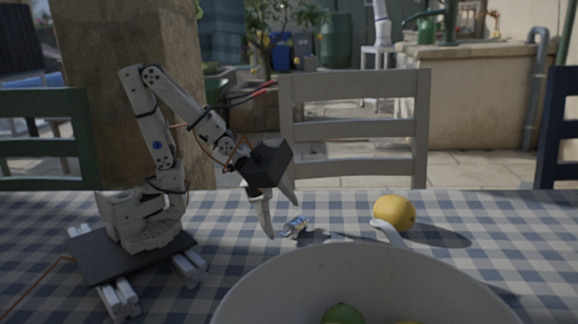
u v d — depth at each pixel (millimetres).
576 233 589
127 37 1000
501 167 2799
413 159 1056
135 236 542
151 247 536
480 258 541
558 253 543
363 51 4649
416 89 1017
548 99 953
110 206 506
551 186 990
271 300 387
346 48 6191
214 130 533
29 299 504
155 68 487
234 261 563
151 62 1017
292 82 1020
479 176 2666
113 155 1124
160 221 579
